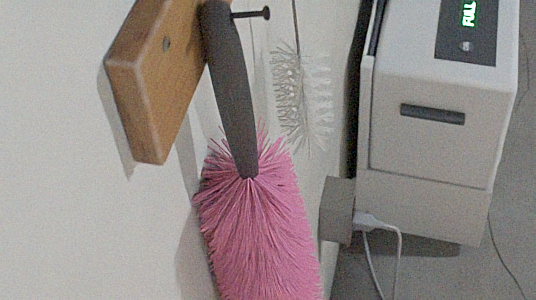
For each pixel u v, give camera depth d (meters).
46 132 0.321
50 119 0.322
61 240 0.350
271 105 0.774
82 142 0.355
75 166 0.352
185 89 0.433
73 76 0.337
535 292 1.712
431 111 1.416
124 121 0.392
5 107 0.288
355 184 1.318
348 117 1.602
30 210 0.318
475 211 1.632
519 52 2.204
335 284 1.720
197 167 0.543
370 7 1.783
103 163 0.382
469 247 1.783
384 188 1.645
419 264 1.754
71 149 0.345
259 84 0.705
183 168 0.511
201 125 0.538
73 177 0.352
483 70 1.375
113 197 0.401
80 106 0.347
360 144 1.552
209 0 0.432
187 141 0.511
